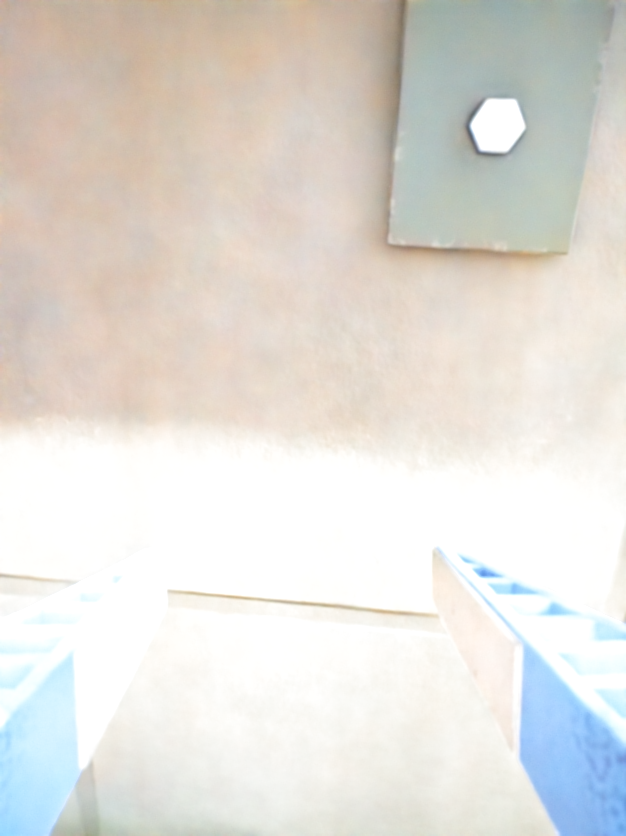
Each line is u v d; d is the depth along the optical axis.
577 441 0.185
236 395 0.190
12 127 0.168
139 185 0.170
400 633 0.217
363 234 0.169
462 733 0.231
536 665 0.089
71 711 0.091
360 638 0.219
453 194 0.158
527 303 0.172
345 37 0.153
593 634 0.101
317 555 0.208
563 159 0.153
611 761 0.068
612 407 0.181
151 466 0.201
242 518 0.205
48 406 0.197
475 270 0.170
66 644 0.093
